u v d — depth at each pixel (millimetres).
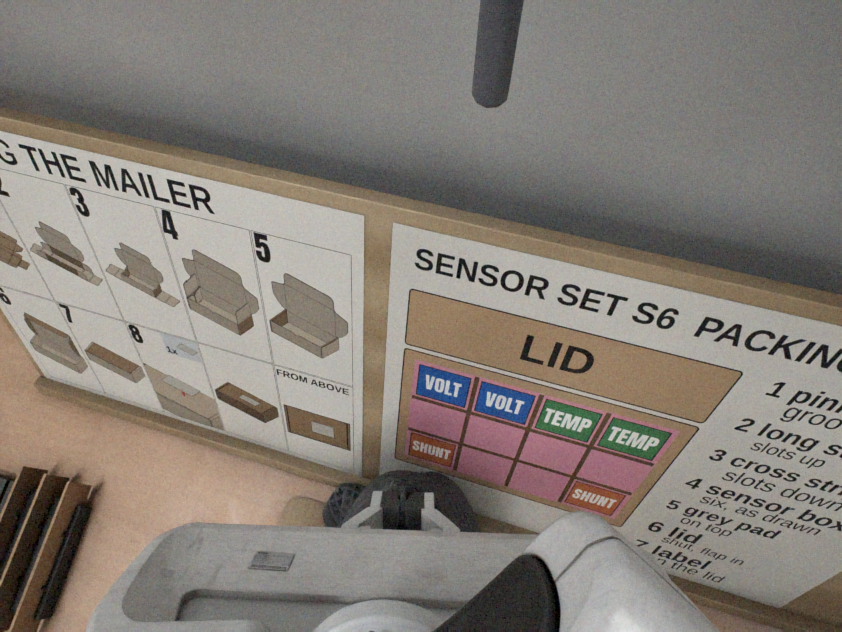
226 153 366
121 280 423
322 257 343
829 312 269
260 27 255
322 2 232
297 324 396
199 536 187
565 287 304
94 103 358
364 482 523
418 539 184
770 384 308
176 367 488
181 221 358
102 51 306
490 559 173
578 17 204
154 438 565
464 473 467
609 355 329
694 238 302
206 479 547
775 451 343
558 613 67
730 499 387
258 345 428
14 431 577
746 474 365
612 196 291
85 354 522
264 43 264
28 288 471
